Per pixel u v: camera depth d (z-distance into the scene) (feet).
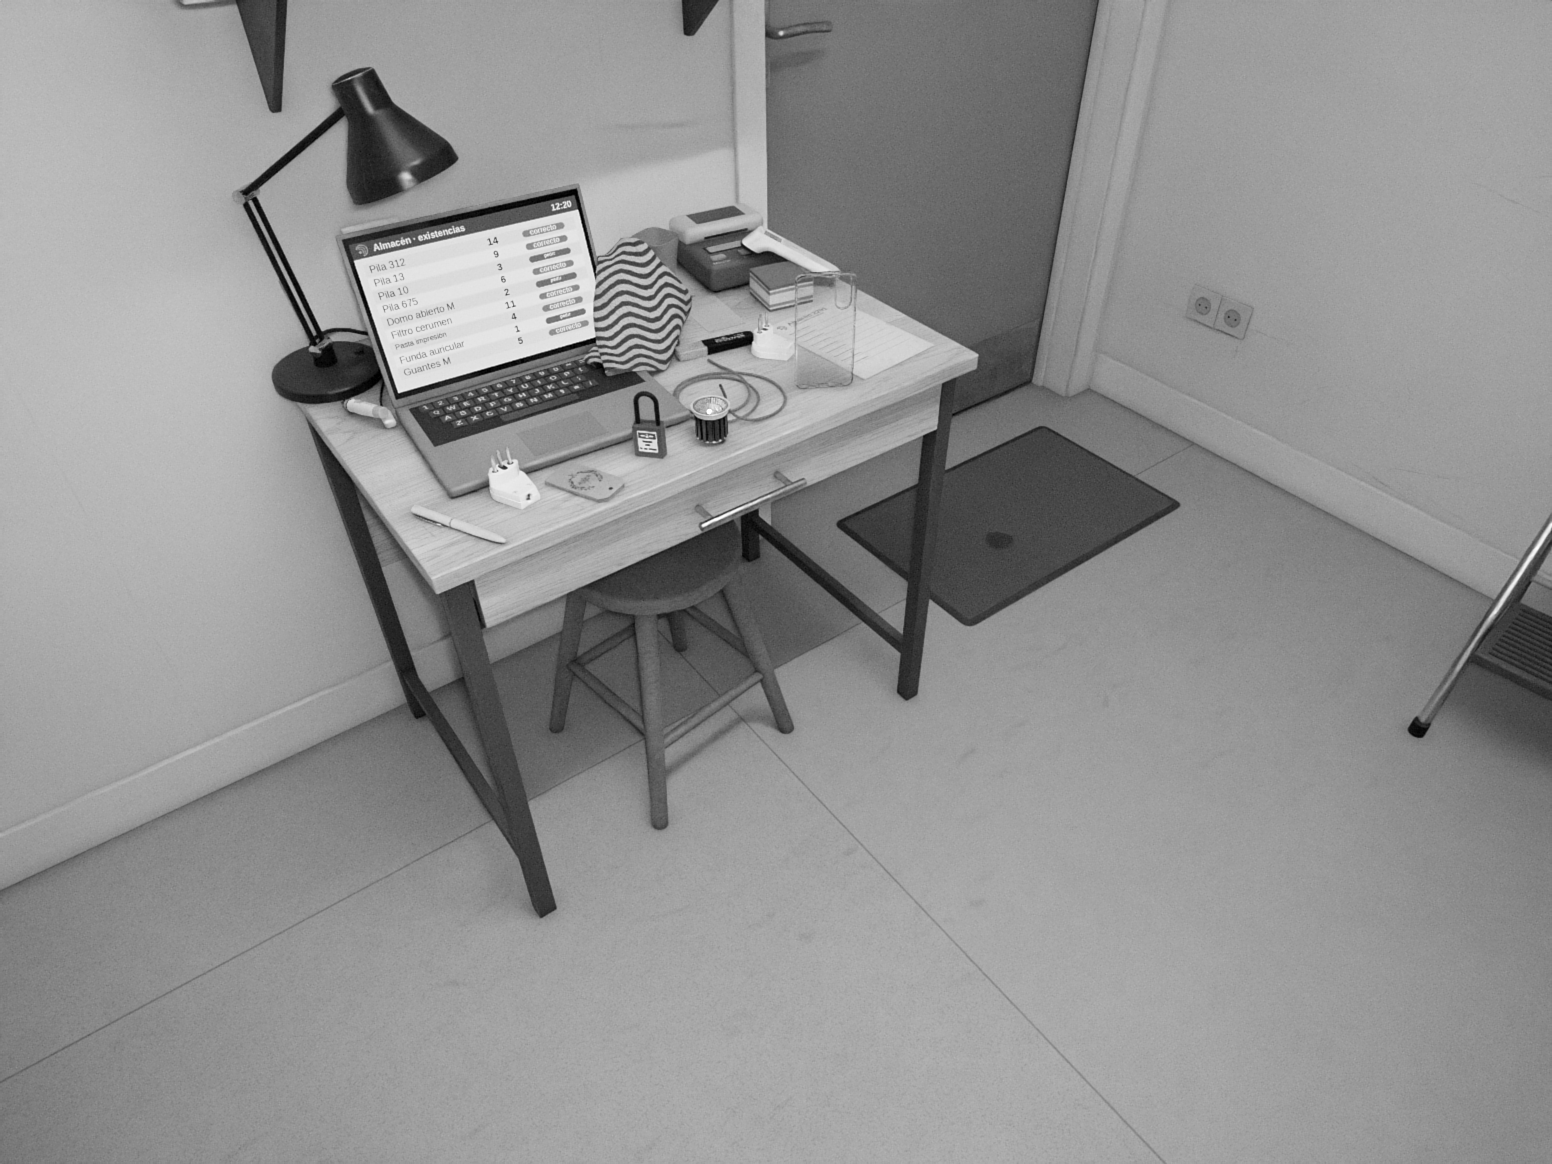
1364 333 7.176
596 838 5.688
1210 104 7.422
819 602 7.170
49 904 5.385
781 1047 4.794
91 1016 4.919
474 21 4.629
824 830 5.719
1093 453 8.550
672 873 5.515
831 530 7.792
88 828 5.569
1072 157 8.119
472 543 3.804
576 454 4.206
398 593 6.037
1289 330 7.622
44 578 4.779
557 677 5.964
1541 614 5.967
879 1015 4.908
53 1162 4.417
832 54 6.294
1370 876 5.465
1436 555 7.347
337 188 4.655
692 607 6.203
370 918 5.318
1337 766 6.033
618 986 5.028
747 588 7.288
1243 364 8.046
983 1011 4.919
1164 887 5.427
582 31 4.945
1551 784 5.918
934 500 5.453
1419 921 5.259
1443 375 6.856
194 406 4.781
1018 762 6.076
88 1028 4.873
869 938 5.216
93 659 5.128
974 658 6.740
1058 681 6.576
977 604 7.114
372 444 4.320
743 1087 4.655
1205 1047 4.776
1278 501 8.039
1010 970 5.078
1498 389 6.612
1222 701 6.434
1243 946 5.164
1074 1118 4.540
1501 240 6.262
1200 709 6.384
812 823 5.756
